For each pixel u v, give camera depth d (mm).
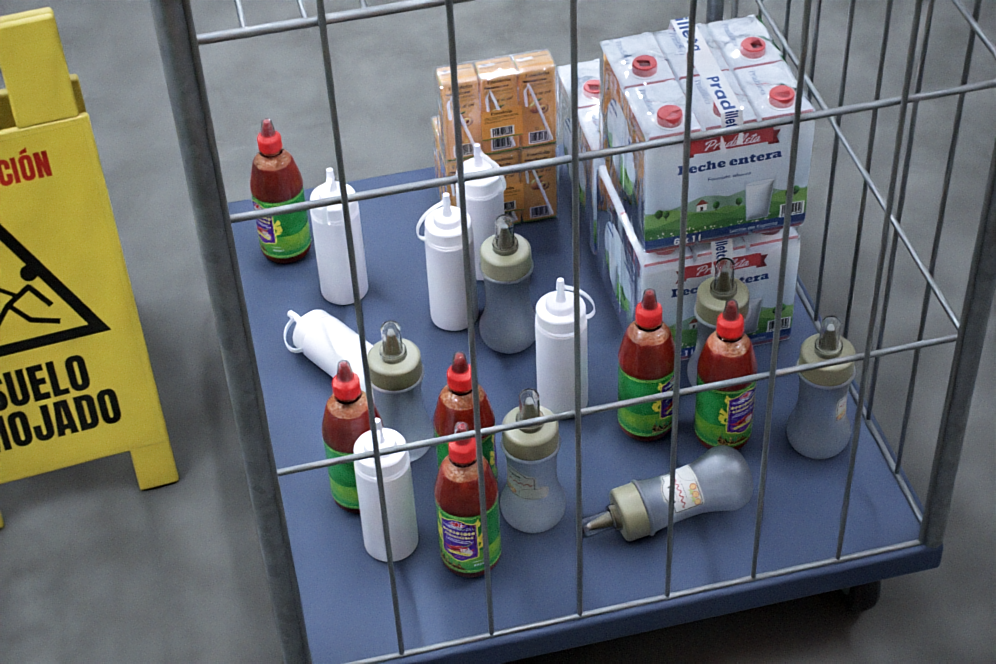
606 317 2229
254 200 2255
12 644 2105
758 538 1879
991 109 2782
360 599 1925
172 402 2381
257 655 2082
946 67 2864
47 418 2183
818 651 2062
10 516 2247
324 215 2145
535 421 1685
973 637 2069
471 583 1936
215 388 2397
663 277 2064
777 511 1995
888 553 1948
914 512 1986
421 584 1937
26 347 2135
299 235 2290
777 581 1927
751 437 2076
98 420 2204
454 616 1905
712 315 2024
